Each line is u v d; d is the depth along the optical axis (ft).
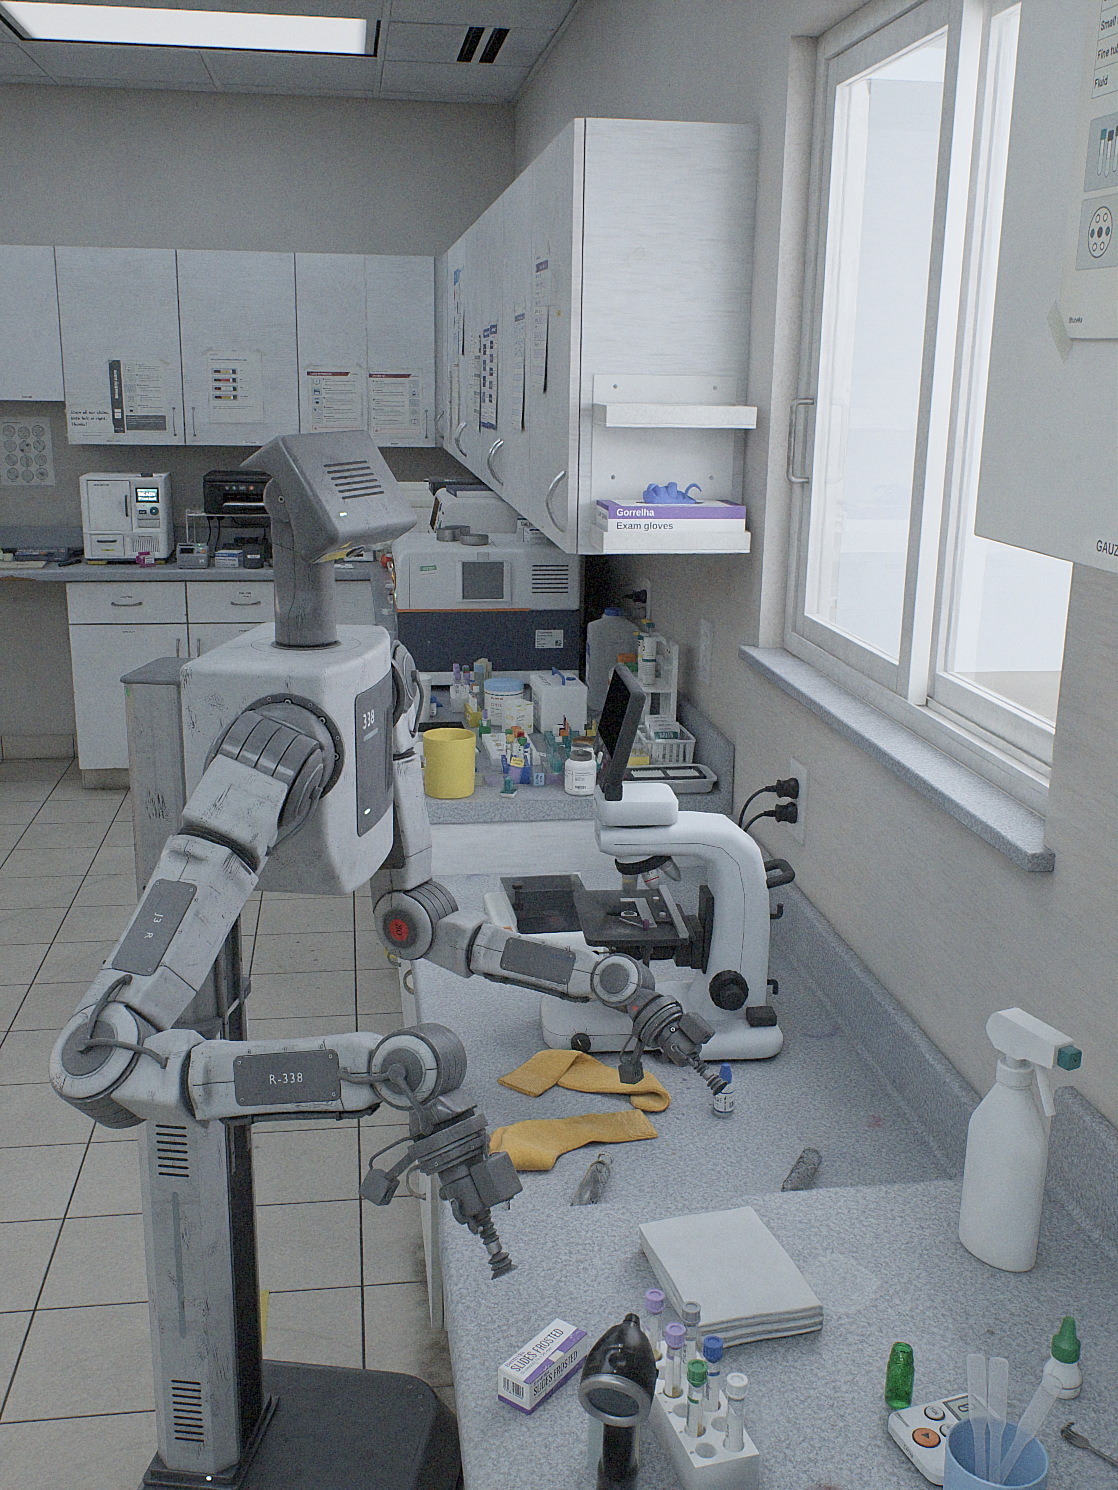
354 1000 13.127
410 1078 3.921
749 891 6.538
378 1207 9.923
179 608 18.623
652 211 8.290
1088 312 2.562
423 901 6.320
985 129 6.091
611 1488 3.154
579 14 14.245
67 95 18.714
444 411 19.029
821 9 7.162
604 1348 3.084
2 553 18.995
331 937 14.551
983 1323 4.159
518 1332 4.087
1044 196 2.724
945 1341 4.079
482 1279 4.320
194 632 18.729
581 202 8.228
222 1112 4.142
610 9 12.639
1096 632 4.660
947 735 6.212
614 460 8.614
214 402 18.917
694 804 9.120
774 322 8.052
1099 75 2.509
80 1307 8.839
